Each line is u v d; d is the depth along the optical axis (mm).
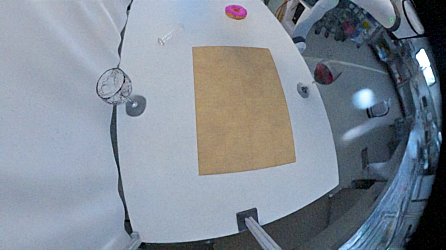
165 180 356
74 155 216
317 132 374
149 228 316
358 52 1444
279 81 421
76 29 230
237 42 473
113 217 270
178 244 868
